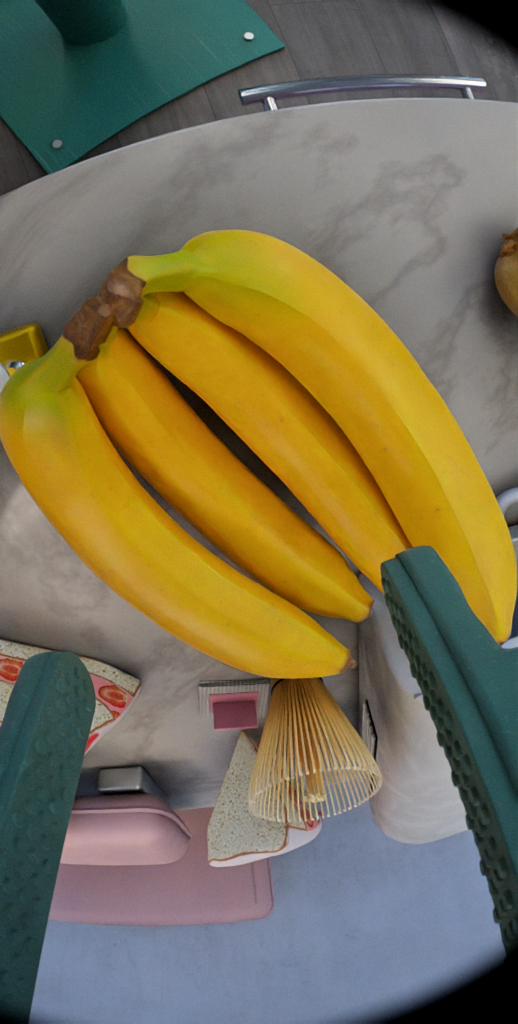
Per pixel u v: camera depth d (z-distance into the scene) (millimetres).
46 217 168
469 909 529
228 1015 484
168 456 186
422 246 174
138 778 360
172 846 333
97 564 188
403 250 175
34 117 678
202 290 135
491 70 580
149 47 610
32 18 547
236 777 309
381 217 169
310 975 526
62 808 78
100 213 169
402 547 180
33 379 136
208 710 322
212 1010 499
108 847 320
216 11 563
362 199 165
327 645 187
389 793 251
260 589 198
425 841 267
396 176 158
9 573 261
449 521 151
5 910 51
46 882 63
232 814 285
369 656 252
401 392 152
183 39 601
